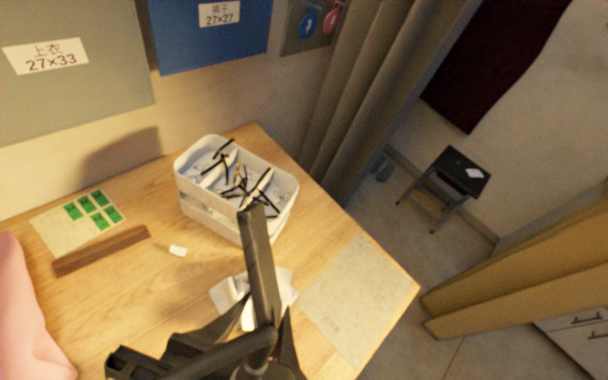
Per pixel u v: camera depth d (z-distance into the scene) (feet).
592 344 4.915
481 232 6.812
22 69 1.331
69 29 1.349
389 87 2.917
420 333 5.054
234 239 2.182
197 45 1.864
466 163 5.790
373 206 6.488
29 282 1.629
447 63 5.451
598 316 4.551
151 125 2.222
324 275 2.281
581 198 4.981
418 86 2.875
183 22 1.698
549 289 2.993
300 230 2.465
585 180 4.987
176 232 2.173
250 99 2.827
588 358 5.078
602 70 4.244
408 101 3.010
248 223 0.781
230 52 2.086
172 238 2.139
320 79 3.475
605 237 2.631
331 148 3.787
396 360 4.684
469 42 5.053
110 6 1.398
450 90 5.630
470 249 6.499
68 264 1.855
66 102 1.559
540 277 3.236
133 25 1.526
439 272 5.913
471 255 6.404
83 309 1.747
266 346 0.283
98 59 1.522
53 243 1.911
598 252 2.725
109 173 2.266
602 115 4.465
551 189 5.411
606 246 2.657
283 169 2.815
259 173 2.239
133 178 2.340
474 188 5.384
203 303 1.939
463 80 5.405
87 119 1.703
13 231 1.893
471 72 5.253
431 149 6.760
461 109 5.651
